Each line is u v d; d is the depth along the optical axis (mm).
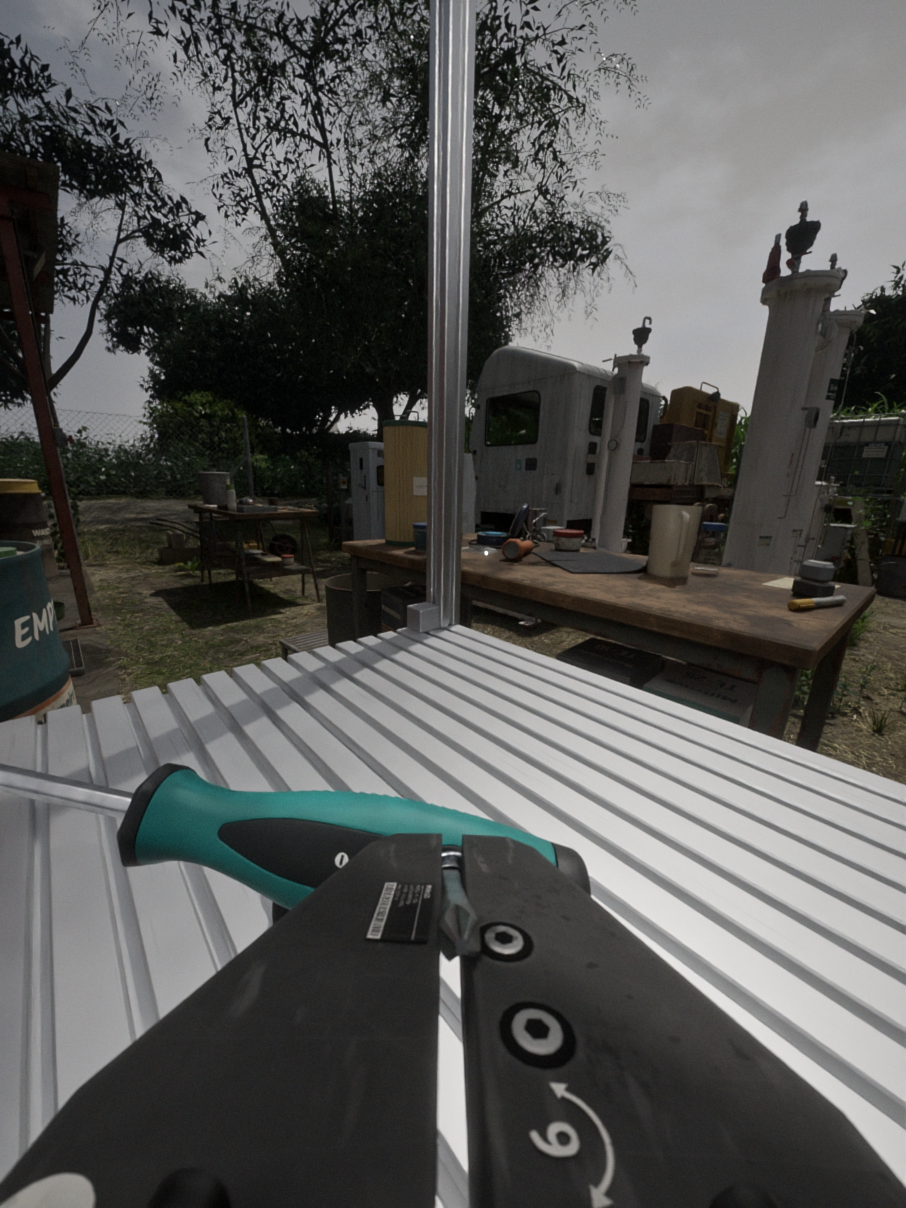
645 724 432
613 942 64
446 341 591
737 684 861
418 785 339
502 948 61
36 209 2786
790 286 2150
